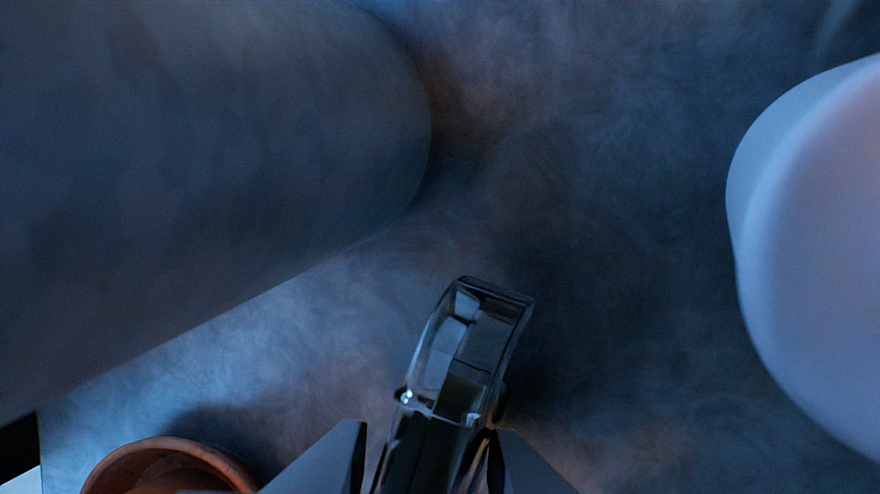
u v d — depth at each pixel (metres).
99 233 0.119
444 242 0.287
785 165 0.133
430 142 0.282
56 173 0.109
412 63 0.275
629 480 0.281
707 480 0.273
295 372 0.318
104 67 0.118
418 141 0.267
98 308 0.127
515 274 0.281
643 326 0.270
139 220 0.127
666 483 0.277
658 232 0.262
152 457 0.338
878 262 0.145
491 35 0.268
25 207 0.104
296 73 0.180
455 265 0.288
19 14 0.106
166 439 0.318
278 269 0.198
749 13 0.243
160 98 0.130
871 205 0.143
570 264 0.274
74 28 0.115
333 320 0.308
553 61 0.263
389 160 0.241
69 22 0.114
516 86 0.269
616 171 0.263
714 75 0.249
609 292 0.271
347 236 0.239
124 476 0.342
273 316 0.317
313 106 0.186
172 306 0.152
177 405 0.340
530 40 0.264
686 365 0.268
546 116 0.267
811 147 0.133
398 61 0.260
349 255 0.301
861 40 0.236
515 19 0.265
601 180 0.265
